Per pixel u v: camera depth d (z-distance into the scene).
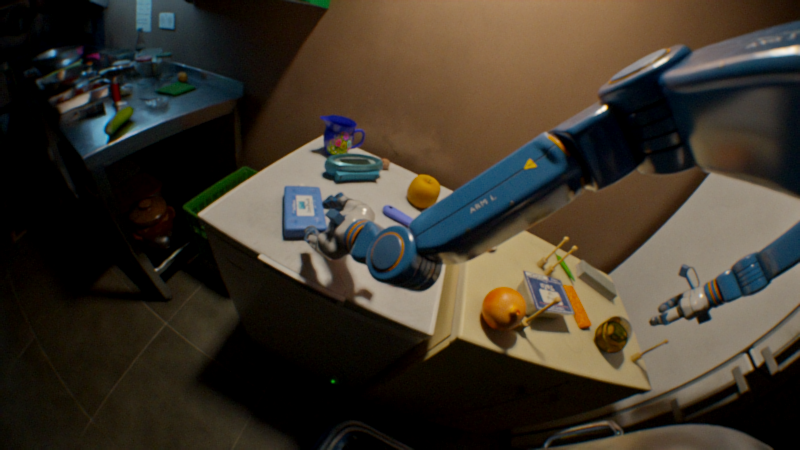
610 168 0.164
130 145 0.486
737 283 0.206
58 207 0.772
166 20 0.722
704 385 0.307
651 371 0.505
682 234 0.598
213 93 0.821
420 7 0.594
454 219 0.228
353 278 0.458
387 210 0.623
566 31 0.520
